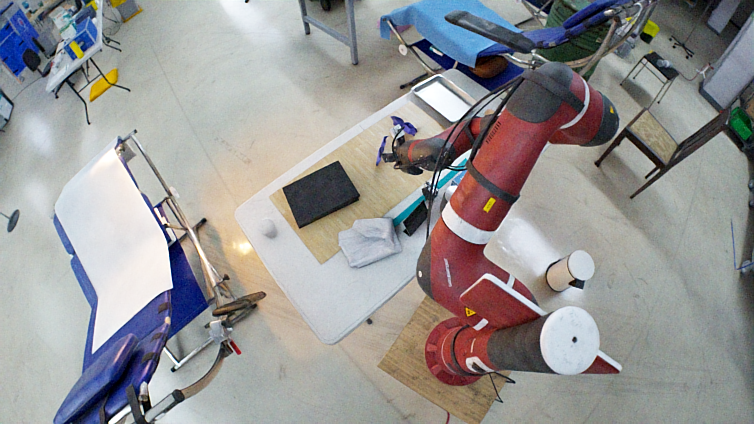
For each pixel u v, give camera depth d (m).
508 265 1.697
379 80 2.404
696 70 2.905
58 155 2.249
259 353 1.491
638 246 1.713
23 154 2.347
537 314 0.351
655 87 2.547
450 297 0.565
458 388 0.784
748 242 1.652
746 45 1.640
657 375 1.307
